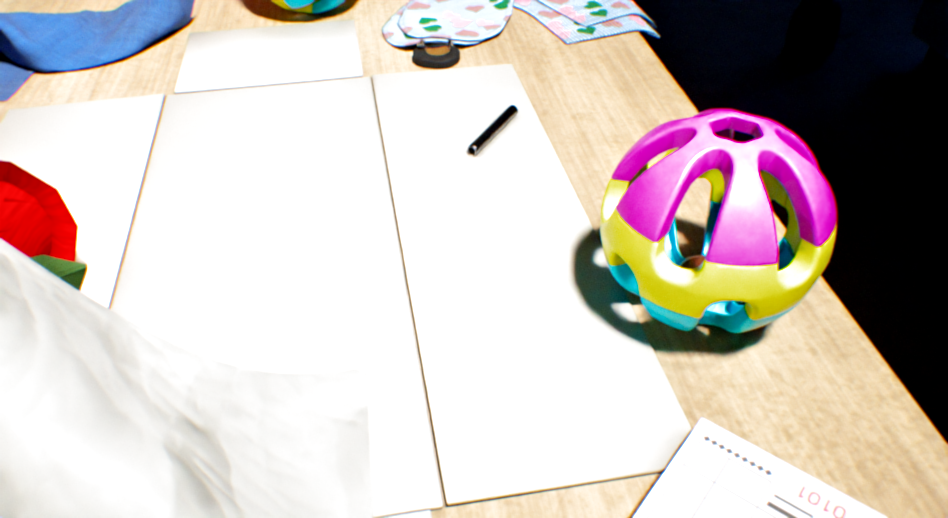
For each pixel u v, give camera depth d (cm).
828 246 26.0
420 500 24.2
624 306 30.8
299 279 32.3
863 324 156.2
